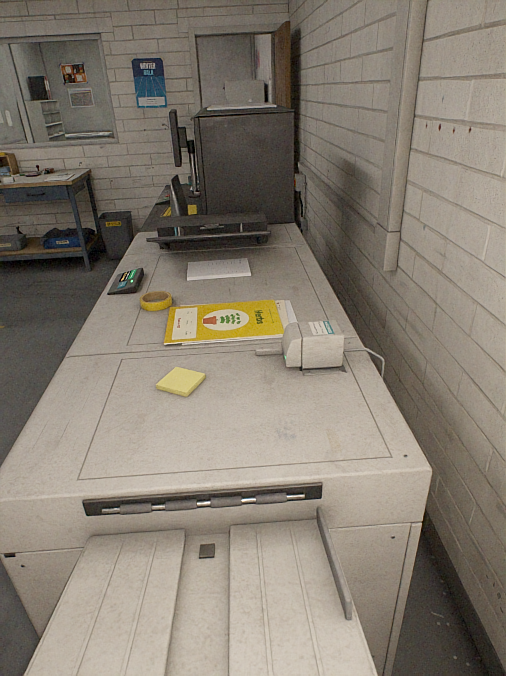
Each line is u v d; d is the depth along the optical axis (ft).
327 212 10.246
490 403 4.034
